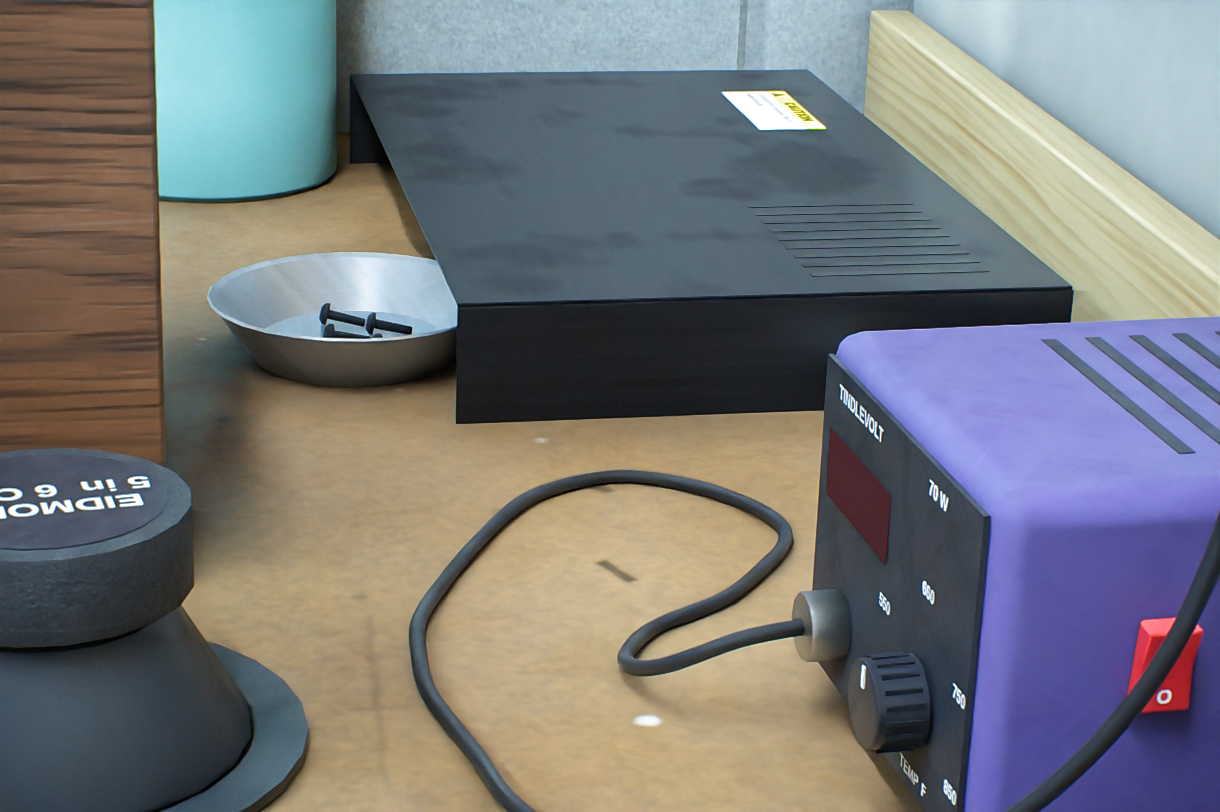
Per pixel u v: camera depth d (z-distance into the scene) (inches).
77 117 26.16
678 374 33.85
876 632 24.17
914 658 22.88
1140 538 21.49
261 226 41.88
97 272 26.77
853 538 24.70
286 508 30.56
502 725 25.45
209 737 23.90
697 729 25.52
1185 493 21.56
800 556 29.74
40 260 26.59
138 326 27.07
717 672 26.76
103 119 26.23
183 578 23.72
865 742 22.88
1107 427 22.79
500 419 33.56
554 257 35.03
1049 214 39.13
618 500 31.18
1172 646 20.01
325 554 29.30
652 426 33.66
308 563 29.05
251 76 42.44
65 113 26.12
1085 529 21.33
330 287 37.28
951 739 22.33
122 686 23.29
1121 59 38.52
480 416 33.49
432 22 47.85
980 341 24.98
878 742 22.68
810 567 29.45
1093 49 39.69
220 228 41.69
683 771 24.67
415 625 27.17
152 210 26.67
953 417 22.91
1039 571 21.36
